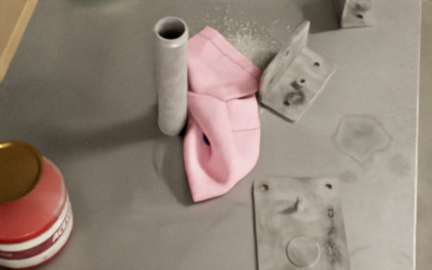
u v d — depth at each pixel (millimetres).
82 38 1167
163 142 1062
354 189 1033
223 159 1007
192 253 967
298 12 1221
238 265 960
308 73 1142
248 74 1124
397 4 1243
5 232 879
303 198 991
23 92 1102
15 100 1093
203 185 1001
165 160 1045
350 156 1064
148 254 963
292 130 1085
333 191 1025
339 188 1033
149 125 1078
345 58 1169
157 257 961
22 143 893
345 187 1035
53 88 1108
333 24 1210
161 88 994
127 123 1078
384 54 1178
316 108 1110
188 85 1108
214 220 995
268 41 1182
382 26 1212
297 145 1071
